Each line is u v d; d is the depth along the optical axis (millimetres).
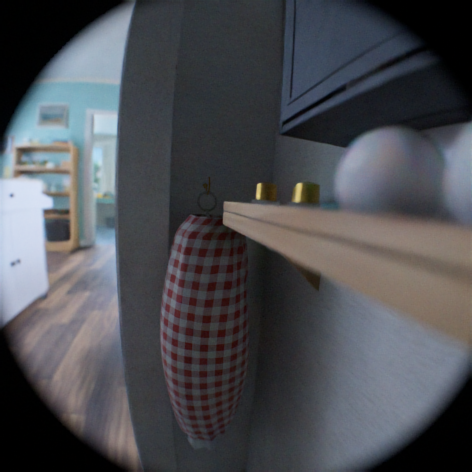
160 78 342
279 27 402
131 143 345
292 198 280
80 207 3336
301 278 344
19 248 1299
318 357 298
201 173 403
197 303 298
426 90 108
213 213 421
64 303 1596
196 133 389
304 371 328
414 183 93
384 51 104
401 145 95
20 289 1295
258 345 501
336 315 269
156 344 410
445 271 54
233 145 413
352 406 233
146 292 390
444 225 54
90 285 1985
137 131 345
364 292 80
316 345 304
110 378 966
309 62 170
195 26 356
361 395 223
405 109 136
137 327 394
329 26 144
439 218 119
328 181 288
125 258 370
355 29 121
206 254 294
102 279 2159
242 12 375
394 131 101
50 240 2956
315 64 163
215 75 382
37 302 1540
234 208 242
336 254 94
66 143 2943
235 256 321
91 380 932
